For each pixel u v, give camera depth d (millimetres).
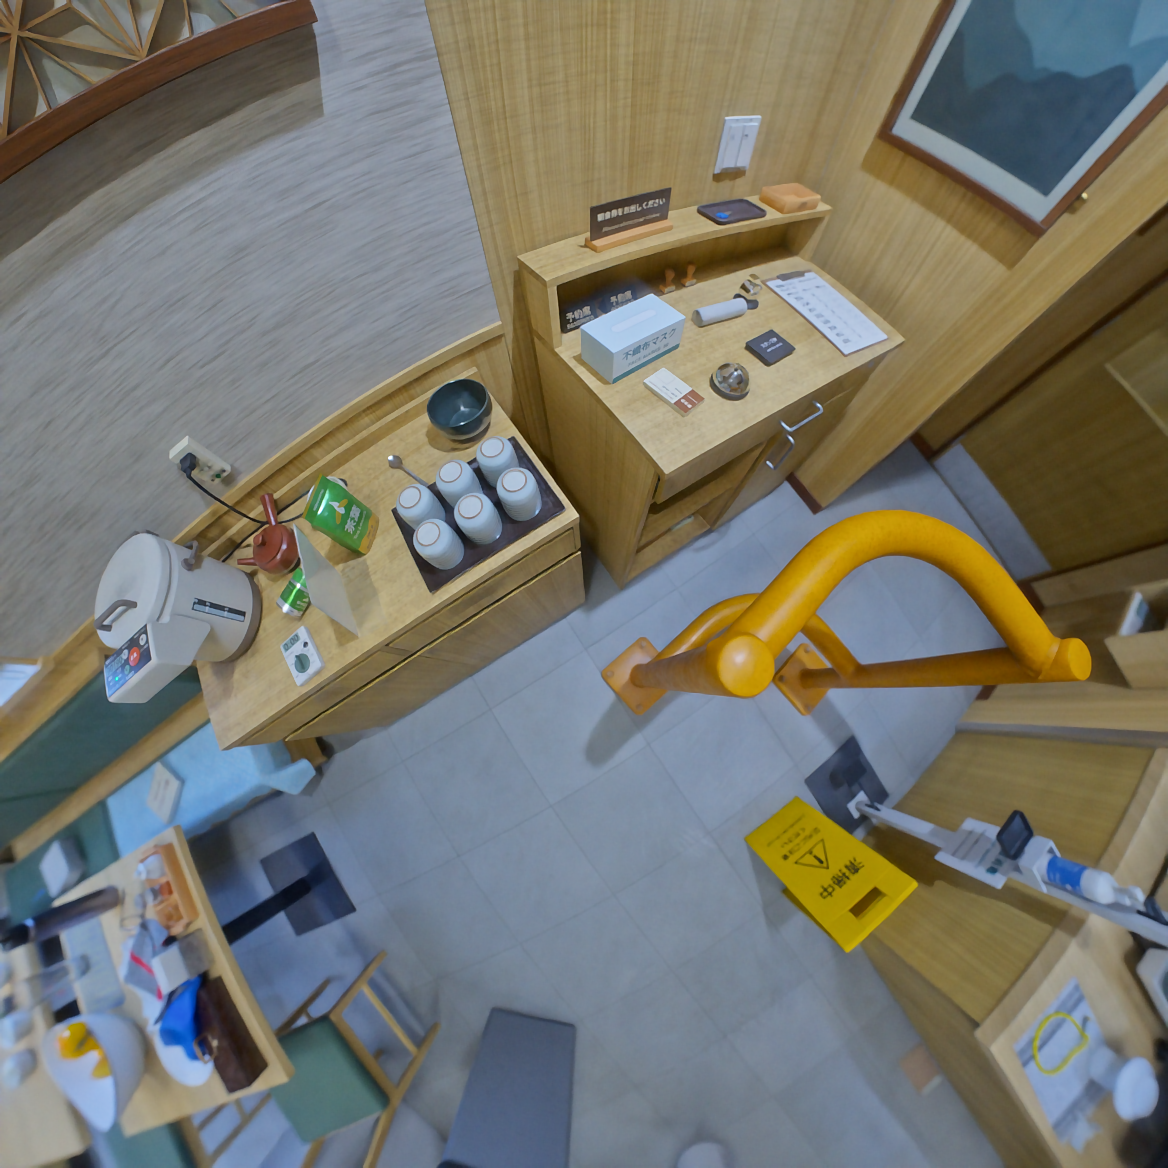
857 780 1169
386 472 769
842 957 1065
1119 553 960
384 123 317
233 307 397
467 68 301
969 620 1460
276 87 228
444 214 474
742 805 1301
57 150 159
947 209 532
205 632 516
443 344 707
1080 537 1096
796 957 1086
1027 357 1004
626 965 1121
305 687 641
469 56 289
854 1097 843
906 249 668
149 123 189
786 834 1151
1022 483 1266
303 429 661
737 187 665
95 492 426
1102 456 902
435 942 1155
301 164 306
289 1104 613
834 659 1085
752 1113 863
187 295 341
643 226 607
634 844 1277
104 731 752
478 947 1152
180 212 266
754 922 1150
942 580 1525
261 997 1025
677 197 638
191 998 473
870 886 776
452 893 1223
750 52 390
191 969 504
